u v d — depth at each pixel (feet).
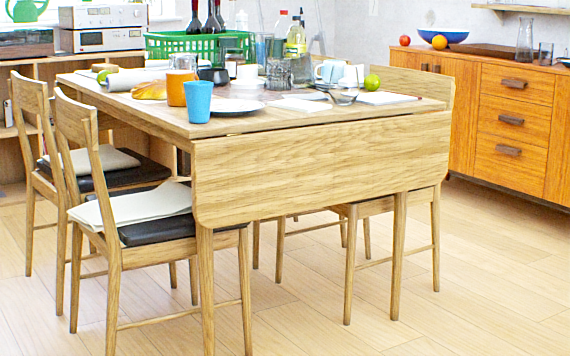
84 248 9.435
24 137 7.998
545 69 9.294
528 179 9.857
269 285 8.379
